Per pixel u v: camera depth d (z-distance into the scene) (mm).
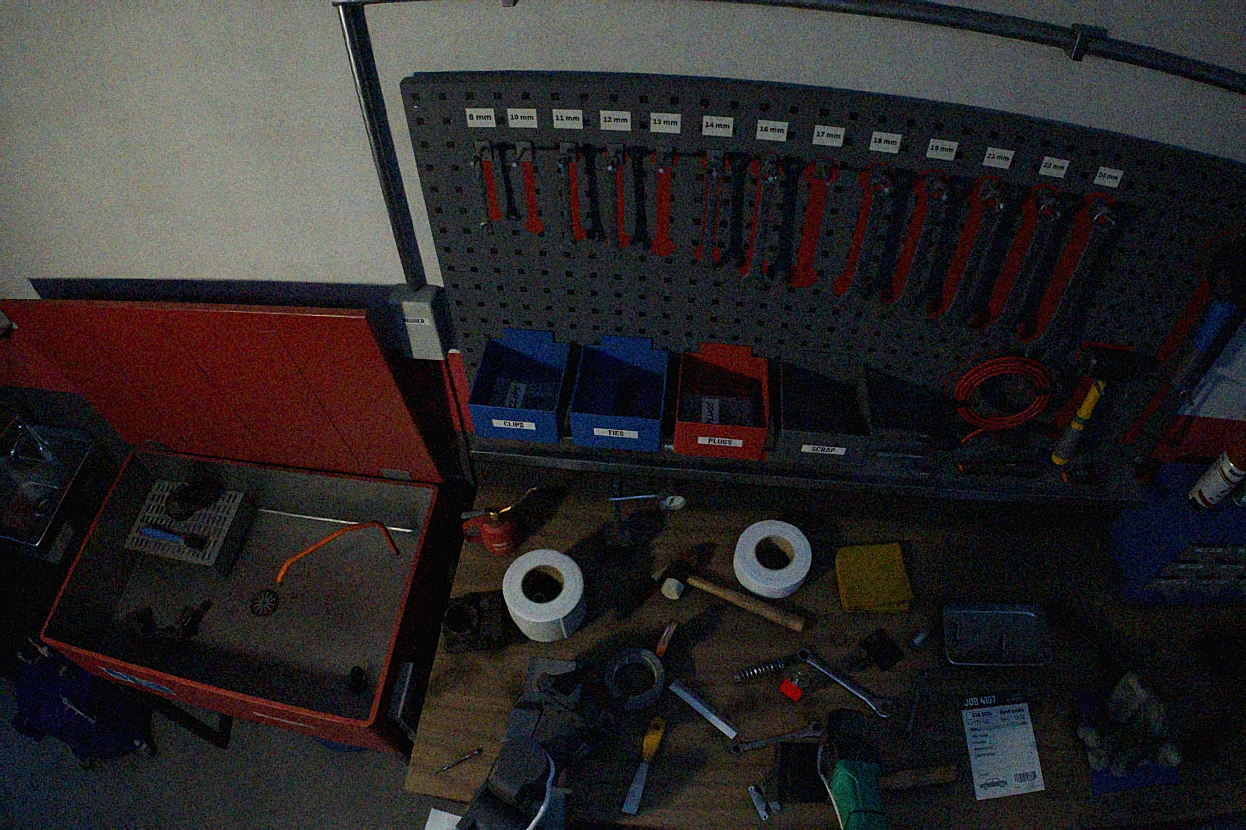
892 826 1159
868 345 1172
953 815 1160
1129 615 1384
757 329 1177
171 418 1538
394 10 851
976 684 1320
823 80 869
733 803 1204
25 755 1974
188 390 1416
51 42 883
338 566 1724
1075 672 1316
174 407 1490
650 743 1267
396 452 1528
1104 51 736
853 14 794
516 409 1161
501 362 1304
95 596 1546
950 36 792
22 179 1102
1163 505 1295
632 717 1313
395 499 1682
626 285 1138
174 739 2072
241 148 1036
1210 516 1211
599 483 1584
